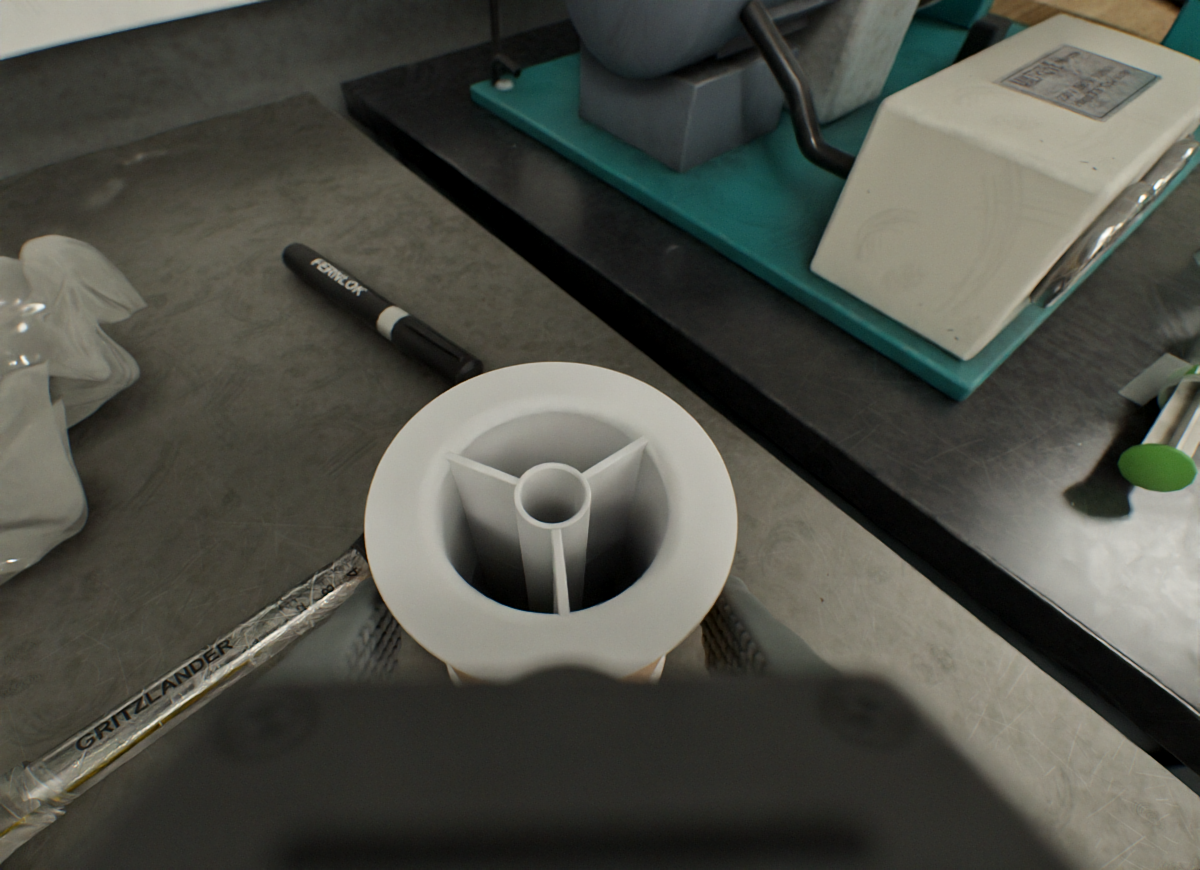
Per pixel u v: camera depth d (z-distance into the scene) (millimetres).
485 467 120
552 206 351
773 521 222
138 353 270
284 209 344
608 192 362
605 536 152
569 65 453
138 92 393
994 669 189
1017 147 203
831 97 378
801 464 294
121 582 202
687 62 307
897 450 243
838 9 347
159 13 335
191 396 254
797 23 354
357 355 271
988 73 243
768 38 282
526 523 113
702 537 111
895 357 271
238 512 219
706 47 299
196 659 154
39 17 303
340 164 377
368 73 482
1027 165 201
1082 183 193
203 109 423
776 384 265
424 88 449
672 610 102
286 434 242
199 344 274
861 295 279
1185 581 209
